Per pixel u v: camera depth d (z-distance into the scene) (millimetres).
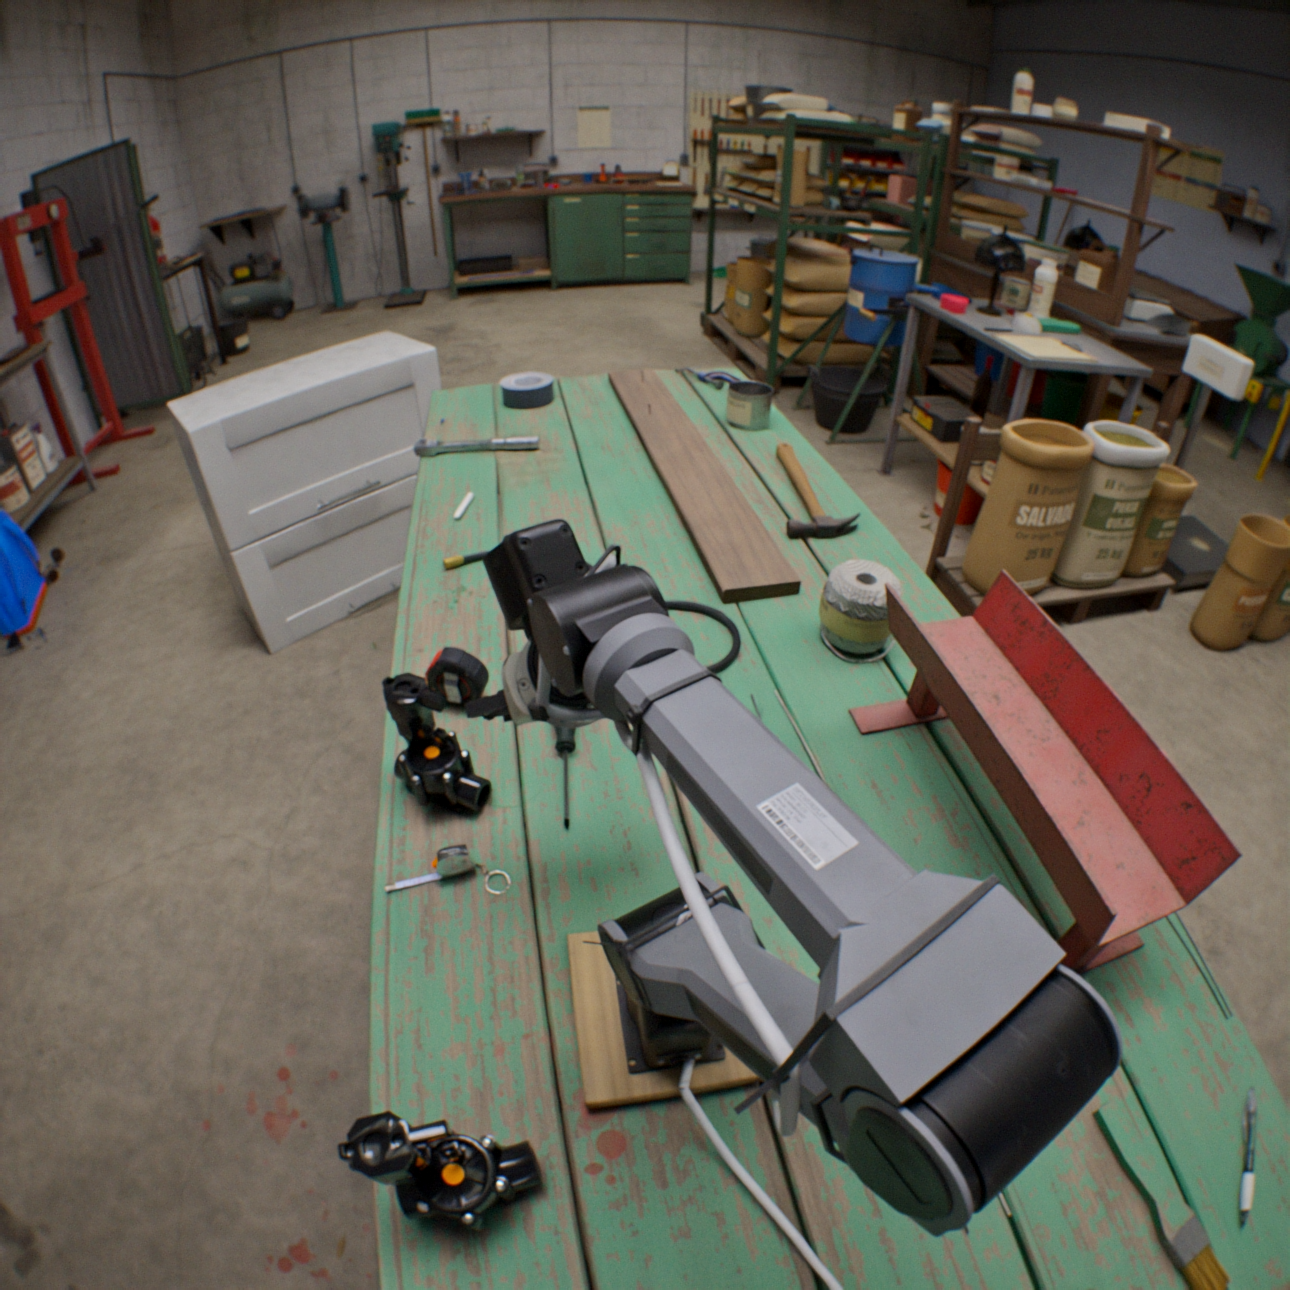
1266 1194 348
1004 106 5366
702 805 273
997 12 4899
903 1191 180
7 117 2170
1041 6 4340
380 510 2086
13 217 2169
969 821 691
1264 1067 442
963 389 3313
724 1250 397
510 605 419
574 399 1573
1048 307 2335
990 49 5222
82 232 2900
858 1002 192
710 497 1161
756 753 273
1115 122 1902
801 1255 391
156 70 3730
